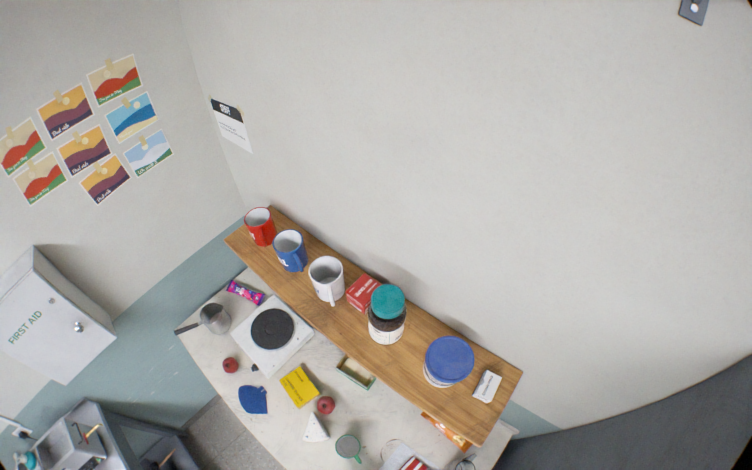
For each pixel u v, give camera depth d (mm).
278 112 606
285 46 462
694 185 181
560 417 584
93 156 622
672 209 212
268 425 883
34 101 408
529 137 297
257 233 799
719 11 86
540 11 206
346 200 639
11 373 480
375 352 631
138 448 1161
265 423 888
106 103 591
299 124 582
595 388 438
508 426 810
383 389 985
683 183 191
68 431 581
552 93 250
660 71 159
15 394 489
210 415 1586
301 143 620
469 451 802
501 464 804
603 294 332
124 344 937
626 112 205
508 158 332
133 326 955
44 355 524
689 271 219
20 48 311
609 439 391
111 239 770
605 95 212
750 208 135
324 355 1081
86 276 723
